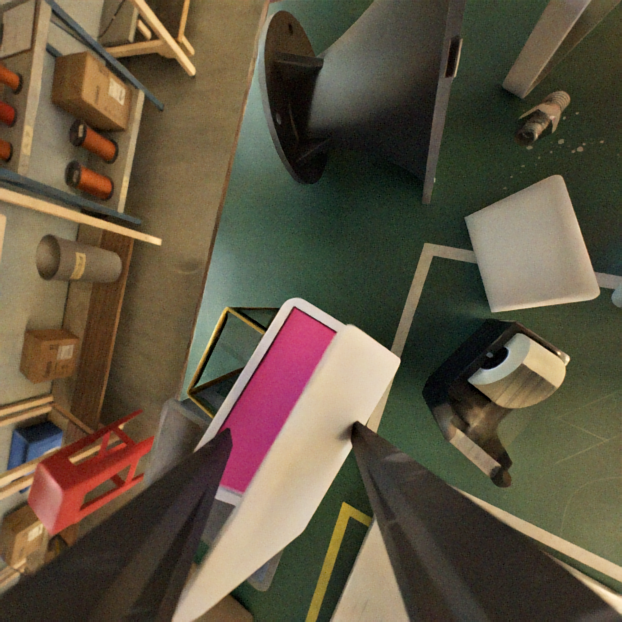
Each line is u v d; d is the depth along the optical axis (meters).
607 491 0.177
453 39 0.091
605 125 0.177
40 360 1.295
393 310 0.230
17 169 0.937
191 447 0.317
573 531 0.183
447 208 0.214
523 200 0.165
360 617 0.232
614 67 0.175
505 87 0.193
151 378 1.405
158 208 1.385
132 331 1.464
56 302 1.470
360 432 0.074
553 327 0.188
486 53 0.203
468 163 0.208
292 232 0.267
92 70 1.085
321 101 0.161
